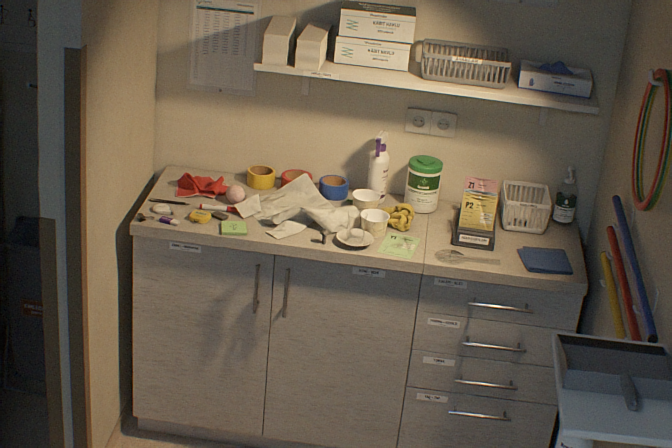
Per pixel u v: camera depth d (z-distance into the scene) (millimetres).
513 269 3332
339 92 3618
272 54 3357
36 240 3909
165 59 3633
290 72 3375
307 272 3407
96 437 3453
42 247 3061
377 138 3535
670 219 2545
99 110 3051
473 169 3682
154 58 3595
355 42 3405
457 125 3622
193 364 3598
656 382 2181
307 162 3736
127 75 3293
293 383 3586
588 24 3430
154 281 3481
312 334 3499
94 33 2899
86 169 3004
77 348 3194
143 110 3548
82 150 2936
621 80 3430
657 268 2614
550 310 3373
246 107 3675
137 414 3713
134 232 3379
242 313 3494
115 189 3336
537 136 3608
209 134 3730
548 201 3568
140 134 3553
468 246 3432
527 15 3441
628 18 3406
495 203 3401
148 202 3511
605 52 3462
